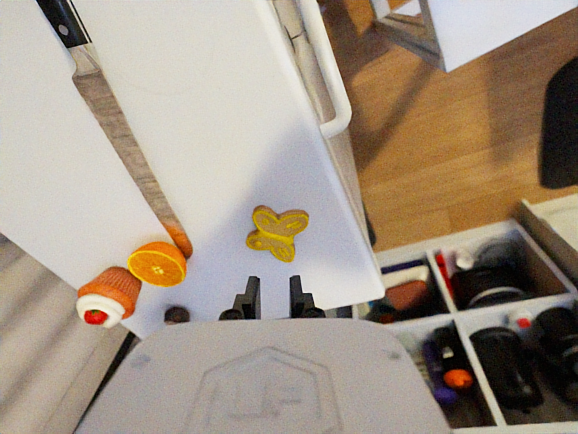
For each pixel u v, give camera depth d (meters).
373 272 0.388
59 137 0.297
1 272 0.463
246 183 0.315
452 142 1.120
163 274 0.370
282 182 0.311
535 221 1.181
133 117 0.278
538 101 1.011
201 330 0.109
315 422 0.072
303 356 0.095
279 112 0.266
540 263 1.141
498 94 1.006
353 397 0.079
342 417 0.073
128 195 0.336
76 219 0.365
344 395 0.080
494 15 0.346
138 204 0.343
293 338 0.104
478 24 0.353
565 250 1.031
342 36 0.934
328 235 0.352
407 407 0.078
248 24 0.226
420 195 1.272
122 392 0.082
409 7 0.768
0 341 0.438
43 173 0.325
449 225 1.359
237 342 0.101
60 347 0.508
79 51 0.232
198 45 0.237
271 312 0.456
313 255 0.374
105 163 0.312
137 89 0.262
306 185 0.311
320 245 0.362
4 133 0.298
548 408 1.089
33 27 0.238
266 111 0.266
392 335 0.110
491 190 1.233
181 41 0.237
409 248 1.429
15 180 0.334
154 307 0.470
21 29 0.239
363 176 1.235
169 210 0.334
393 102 1.046
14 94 0.273
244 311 0.153
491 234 1.292
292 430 0.070
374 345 0.102
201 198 0.331
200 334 0.106
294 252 0.359
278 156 0.293
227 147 0.291
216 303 0.452
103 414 0.075
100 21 0.232
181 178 0.317
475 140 1.109
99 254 0.401
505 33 0.356
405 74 0.988
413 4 0.763
